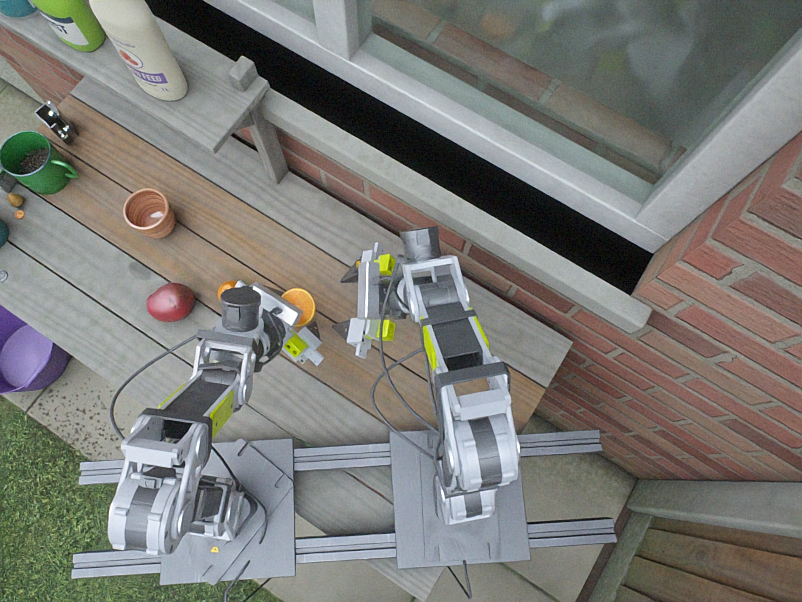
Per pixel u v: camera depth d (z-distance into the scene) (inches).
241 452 43.13
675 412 49.59
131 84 38.80
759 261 27.47
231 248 49.43
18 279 48.69
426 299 34.03
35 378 72.43
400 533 41.62
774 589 44.83
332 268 48.94
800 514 44.31
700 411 46.38
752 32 66.09
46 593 72.71
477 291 48.39
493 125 37.87
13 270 48.90
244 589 72.82
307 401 45.96
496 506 41.73
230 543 41.08
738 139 26.50
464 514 35.35
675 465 62.42
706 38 65.87
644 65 64.91
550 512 75.23
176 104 38.39
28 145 49.75
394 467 42.84
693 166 29.45
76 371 80.19
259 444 43.29
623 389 52.02
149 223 49.67
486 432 27.86
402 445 43.26
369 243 49.54
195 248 49.43
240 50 42.22
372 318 37.49
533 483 76.20
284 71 41.74
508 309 47.97
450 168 39.65
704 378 41.06
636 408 54.28
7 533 74.59
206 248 49.43
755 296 29.89
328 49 39.28
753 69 64.76
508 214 38.74
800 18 66.60
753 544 50.25
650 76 64.53
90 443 77.59
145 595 72.64
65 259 49.17
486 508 35.42
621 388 52.10
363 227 49.94
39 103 91.60
